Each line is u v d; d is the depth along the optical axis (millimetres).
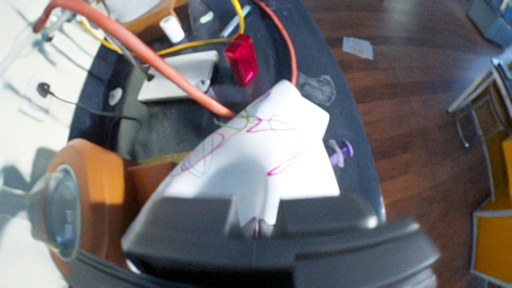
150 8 445
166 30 458
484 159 720
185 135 387
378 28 1410
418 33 1291
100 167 159
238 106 381
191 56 431
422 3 1428
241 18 340
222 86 406
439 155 935
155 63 138
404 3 1476
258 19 462
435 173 911
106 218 139
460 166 834
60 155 171
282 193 138
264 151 159
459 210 735
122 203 166
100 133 462
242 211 152
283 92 250
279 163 153
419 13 1377
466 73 991
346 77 1315
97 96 477
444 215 786
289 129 200
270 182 140
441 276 610
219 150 169
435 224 796
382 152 1083
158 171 198
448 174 865
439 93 1061
